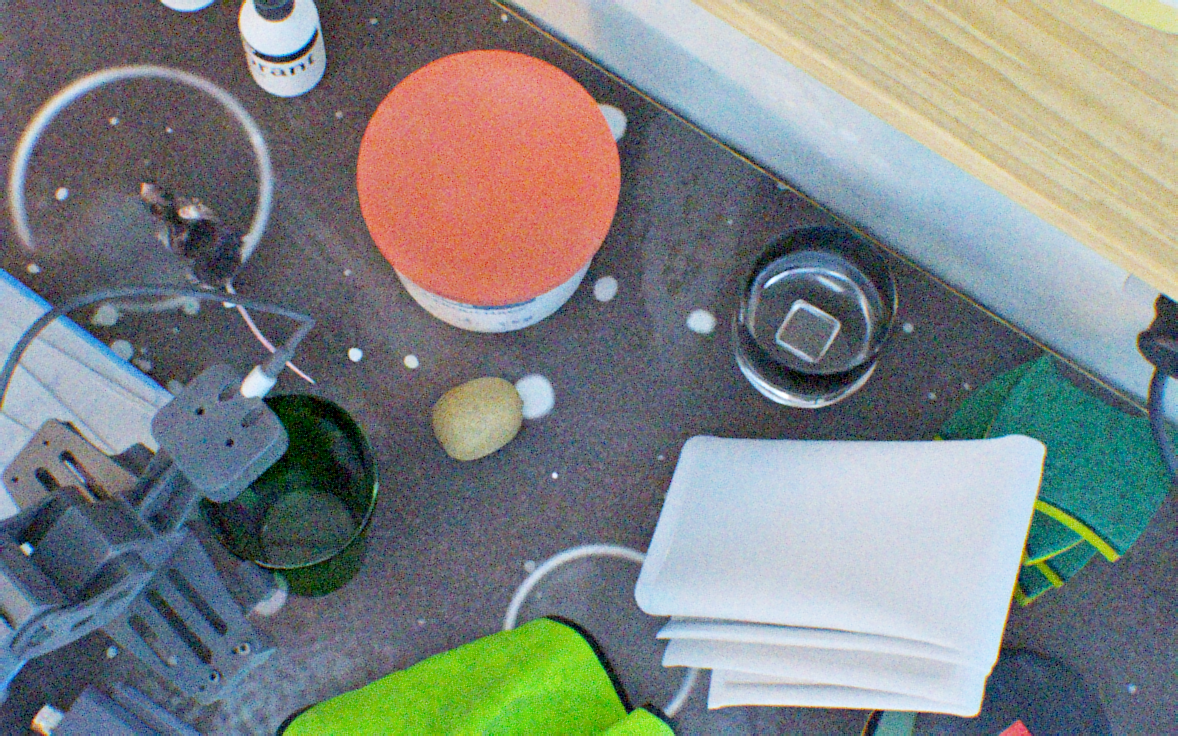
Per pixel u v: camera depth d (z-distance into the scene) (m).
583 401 1.576
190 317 1.585
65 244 1.595
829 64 0.926
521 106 1.510
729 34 1.484
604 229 1.492
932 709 1.377
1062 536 1.451
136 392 1.536
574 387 1.578
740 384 1.580
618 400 1.577
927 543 1.393
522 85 1.513
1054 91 0.924
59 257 1.593
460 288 1.483
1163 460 1.411
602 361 1.582
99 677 1.535
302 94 1.619
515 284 1.484
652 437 1.572
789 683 1.465
